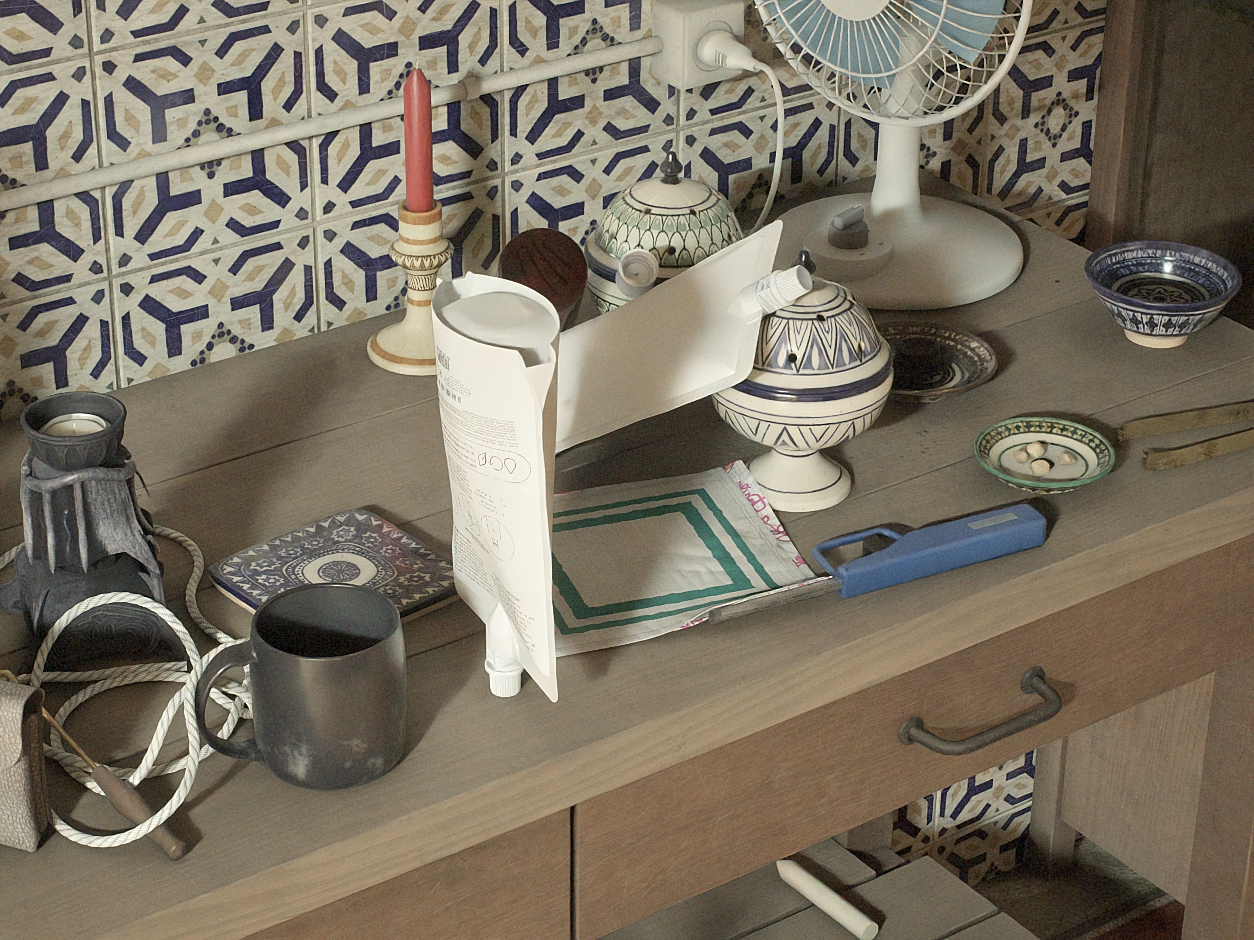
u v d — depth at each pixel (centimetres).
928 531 191.2
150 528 179.3
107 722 174.2
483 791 168.8
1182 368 217.8
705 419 209.8
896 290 225.8
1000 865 302.8
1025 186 263.3
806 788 189.1
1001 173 260.7
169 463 203.1
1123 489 201.1
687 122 236.3
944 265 228.3
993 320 224.9
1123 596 201.0
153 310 213.0
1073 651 200.1
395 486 200.5
